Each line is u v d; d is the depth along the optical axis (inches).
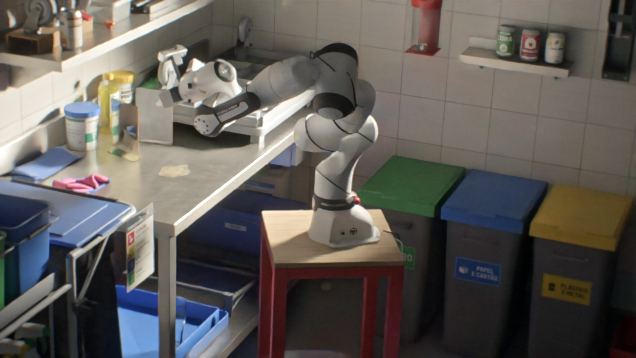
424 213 177.75
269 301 161.94
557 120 185.08
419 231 179.67
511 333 187.24
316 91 134.89
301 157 179.55
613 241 168.74
